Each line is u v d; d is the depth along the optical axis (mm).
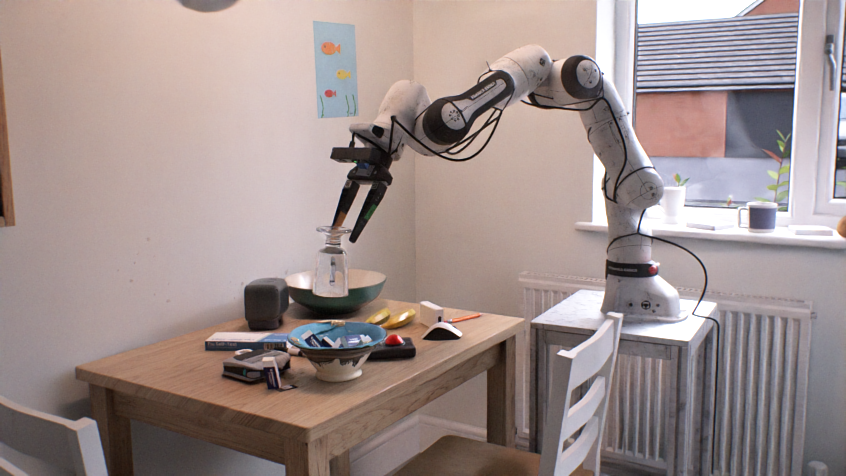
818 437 2295
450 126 1647
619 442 2549
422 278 2973
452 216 2868
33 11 1648
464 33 2747
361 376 1665
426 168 2901
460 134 1664
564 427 1538
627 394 2508
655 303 1980
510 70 1804
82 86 1756
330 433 1506
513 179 2717
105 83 1804
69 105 1732
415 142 1751
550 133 2622
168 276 1995
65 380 1770
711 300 2331
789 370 2240
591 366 1622
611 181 1985
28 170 1663
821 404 2279
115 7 1813
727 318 2310
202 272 2090
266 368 1572
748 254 2334
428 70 2844
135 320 1919
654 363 2453
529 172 2681
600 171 2612
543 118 2628
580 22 2519
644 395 2481
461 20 2746
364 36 2614
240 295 2214
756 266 2326
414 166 2926
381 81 2713
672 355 1821
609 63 2613
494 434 2147
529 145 2668
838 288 2217
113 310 1864
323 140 2473
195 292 2074
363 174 1683
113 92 1824
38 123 1675
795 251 2264
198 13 2018
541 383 1988
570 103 1928
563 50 2561
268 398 1538
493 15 2679
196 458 2117
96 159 1798
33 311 1694
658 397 2453
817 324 2258
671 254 2457
